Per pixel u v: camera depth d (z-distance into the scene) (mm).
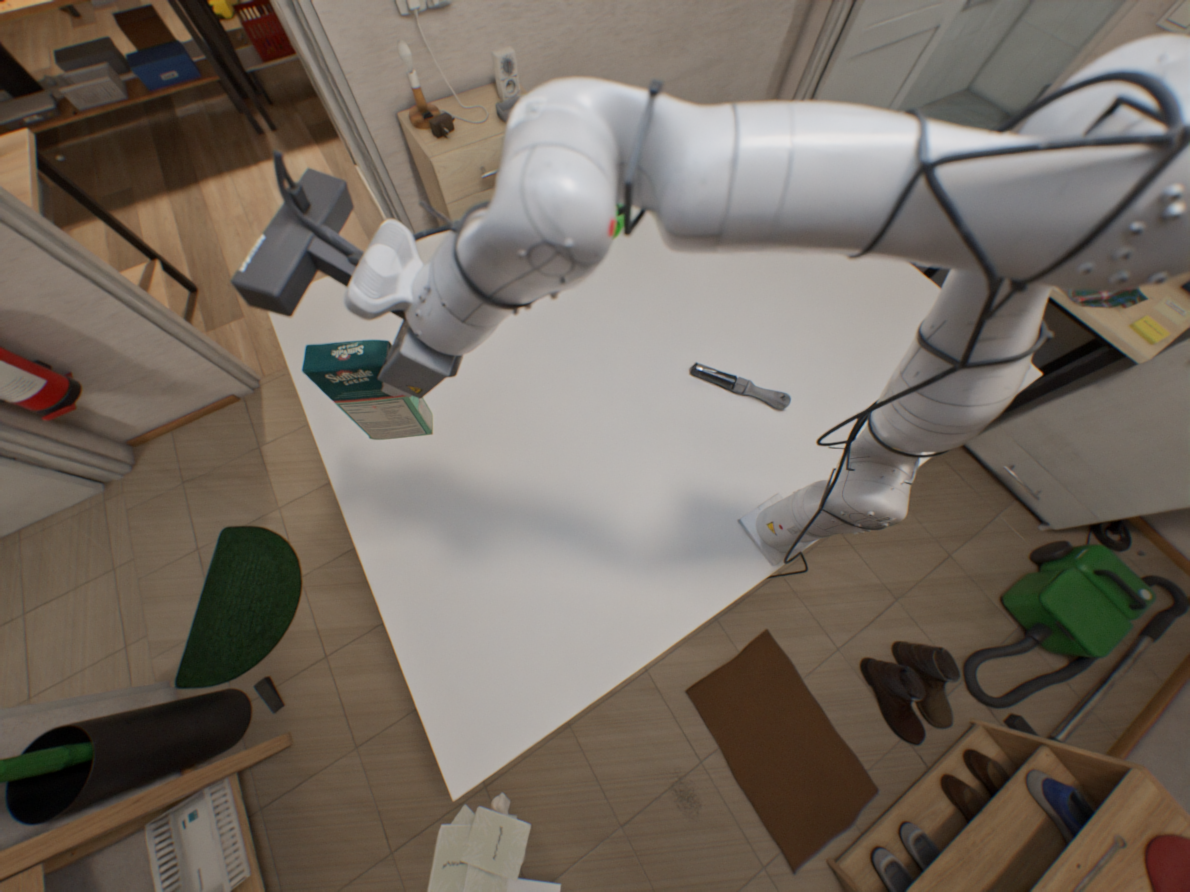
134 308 1322
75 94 2334
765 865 1200
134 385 1509
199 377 1624
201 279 2081
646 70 1587
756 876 1189
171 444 1711
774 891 1175
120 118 2639
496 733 683
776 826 1227
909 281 1110
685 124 187
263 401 1800
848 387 969
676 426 920
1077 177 165
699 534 823
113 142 2535
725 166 184
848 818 1234
